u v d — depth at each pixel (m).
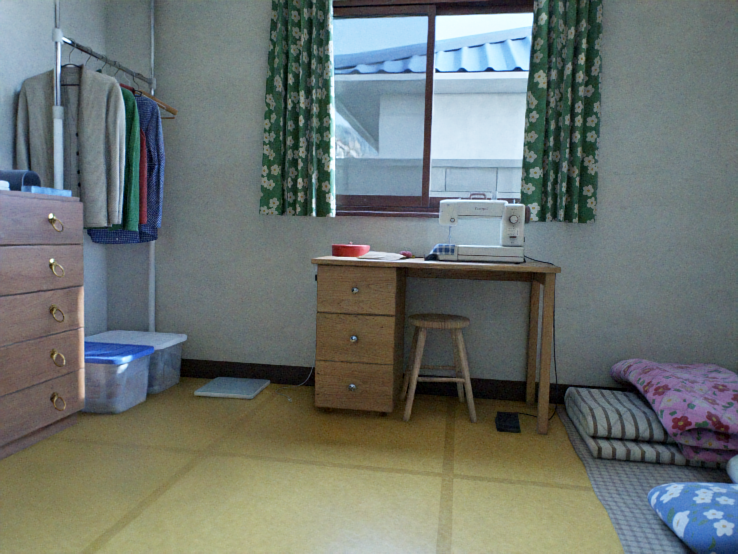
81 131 2.433
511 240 2.561
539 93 2.688
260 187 3.054
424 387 2.976
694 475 2.022
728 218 2.696
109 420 2.437
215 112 3.067
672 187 2.727
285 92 2.941
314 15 2.824
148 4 3.088
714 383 2.209
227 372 3.147
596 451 2.148
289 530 1.582
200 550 1.471
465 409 2.740
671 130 2.711
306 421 2.500
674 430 2.025
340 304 2.532
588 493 1.868
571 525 1.655
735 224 2.693
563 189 2.681
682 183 2.719
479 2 2.858
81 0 2.933
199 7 3.043
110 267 3.225
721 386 2.185
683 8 2.669
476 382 2.931
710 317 2.737
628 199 2.762
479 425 2.513
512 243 2.561
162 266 3.174
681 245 2.737
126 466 1.974
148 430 2.331
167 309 3.186
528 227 2.845
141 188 2.637
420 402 2.834
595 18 2.651
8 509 1.654
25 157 2.466
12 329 1.971
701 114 2.686
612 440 2.227
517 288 2.873
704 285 2.732
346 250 2.743
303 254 3.040
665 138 2.718
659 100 2.711
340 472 1.976
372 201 3.005
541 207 2.712
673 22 2.680
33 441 2.145
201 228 3.123
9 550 1.446
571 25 2.641
